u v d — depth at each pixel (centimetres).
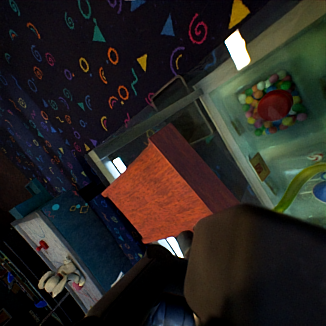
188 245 16.0
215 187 21.9
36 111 237.8
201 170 21.9
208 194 20.8
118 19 123.1
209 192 21.0
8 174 443.5
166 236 28.1
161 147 20.1
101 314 7.5
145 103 142.5
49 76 189.6
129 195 28.2
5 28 187.9
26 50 188.1
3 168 438.1
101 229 154.4
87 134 205.3
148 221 28.9
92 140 205.9
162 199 23.9
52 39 162.9
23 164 361.6
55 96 201.2
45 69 187.5
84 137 211.4
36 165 331.6
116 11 121.5
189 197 20.8
